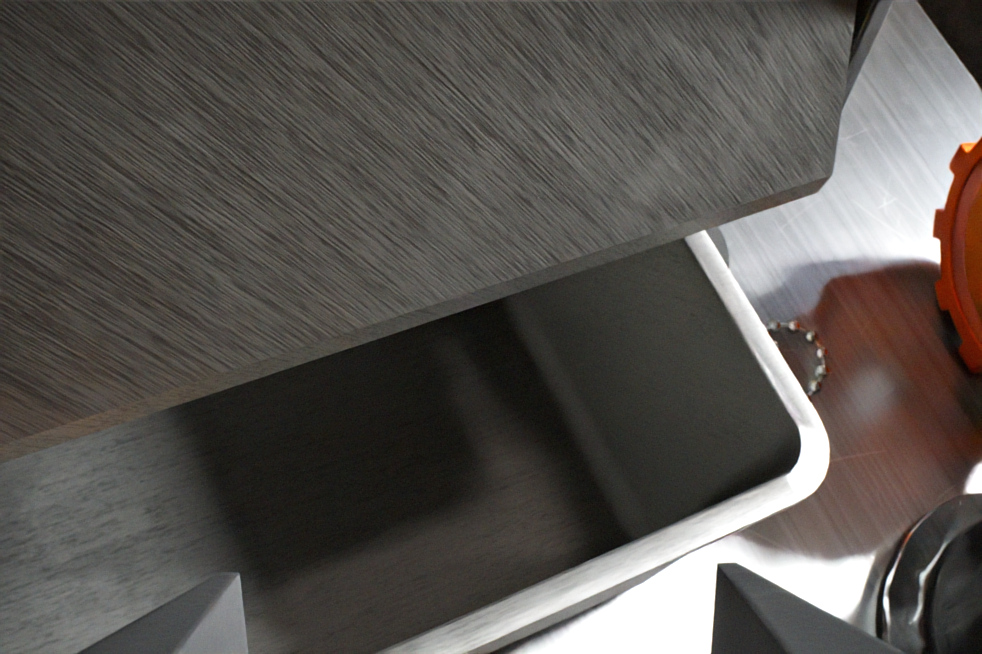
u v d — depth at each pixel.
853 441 0.416
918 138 0.490
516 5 0.213
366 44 0.202
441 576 0.354
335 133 0.207
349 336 0.229
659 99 0.240
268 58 0.194
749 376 0.318
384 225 0.220
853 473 0.410
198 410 0.357
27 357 0.196
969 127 0.501
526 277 0.244
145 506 0.341
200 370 0.214
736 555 0.385
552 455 0.381
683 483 0.353
